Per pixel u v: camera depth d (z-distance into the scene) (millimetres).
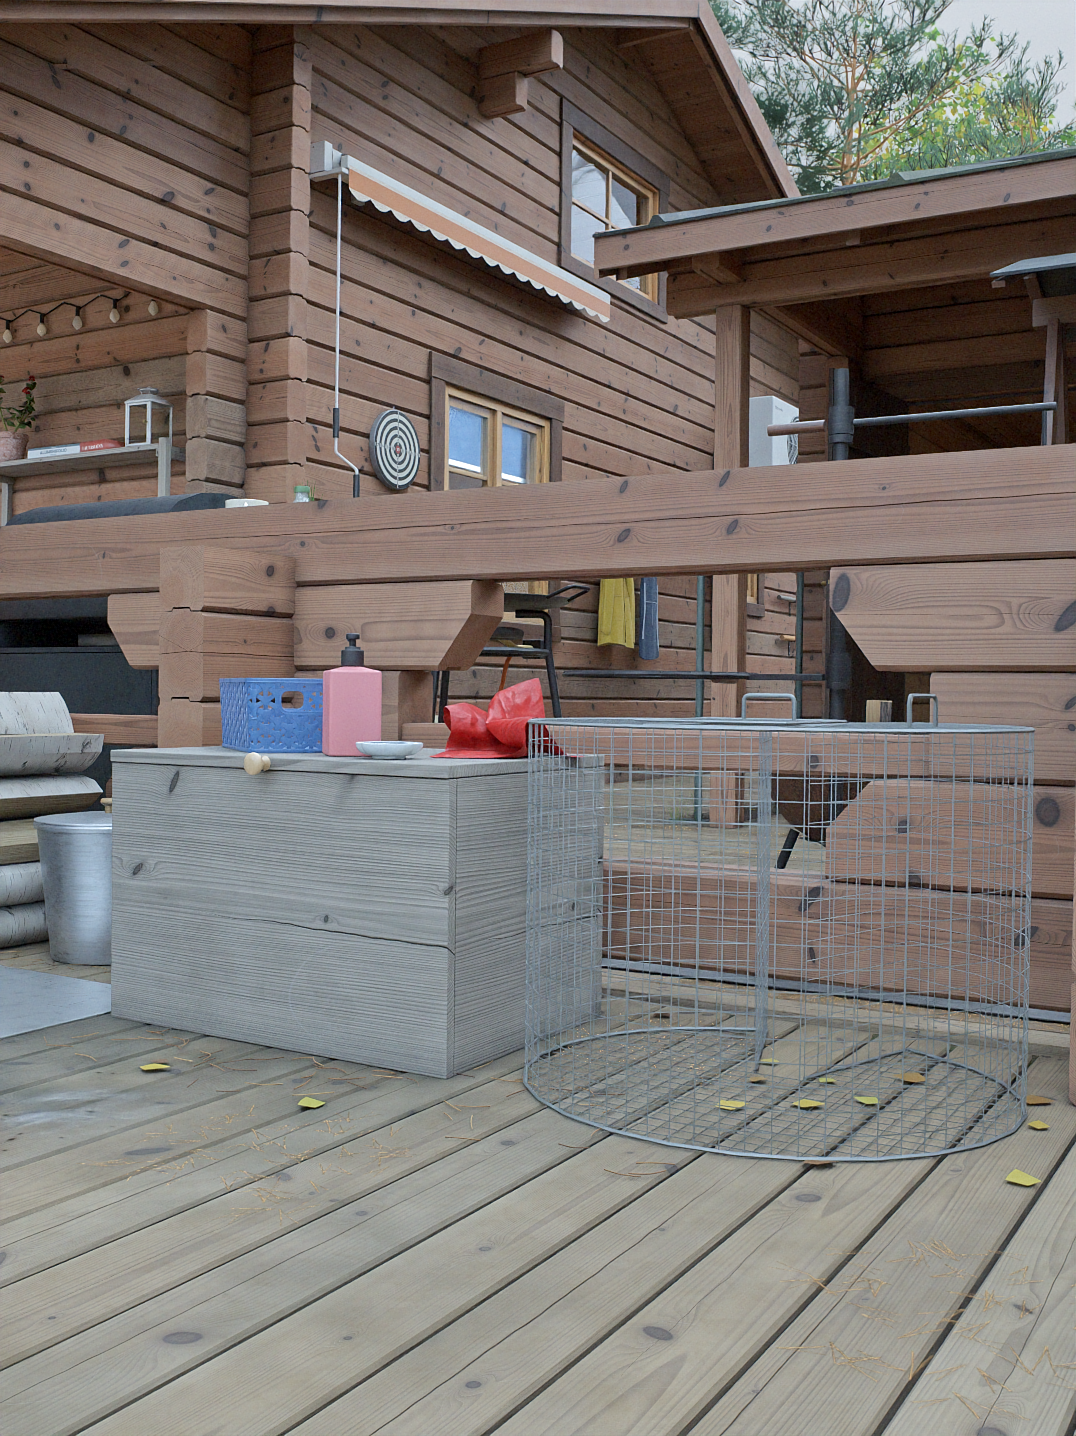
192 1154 1545
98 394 5942
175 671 2564
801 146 23349
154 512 3507
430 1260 1267
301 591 2732
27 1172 1478
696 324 9194
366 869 1928
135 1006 2161
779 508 2227
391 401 6330
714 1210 1399
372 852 1923
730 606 5508
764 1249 1299
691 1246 1306
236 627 2601
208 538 2858
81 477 5997
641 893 2356
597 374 8004
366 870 1928
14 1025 2108
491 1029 1956
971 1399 1019
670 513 2325
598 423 8024
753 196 9374
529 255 7023
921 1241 1320
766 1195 1445
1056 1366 1070
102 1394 1010
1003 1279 1234
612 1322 1147
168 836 2122
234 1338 1108
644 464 8539
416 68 6443
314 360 5863
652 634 8482
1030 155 7132
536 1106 1748
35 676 3682
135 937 2160
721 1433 969
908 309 6694
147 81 5028
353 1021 1941
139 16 4381
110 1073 1870
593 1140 1624
